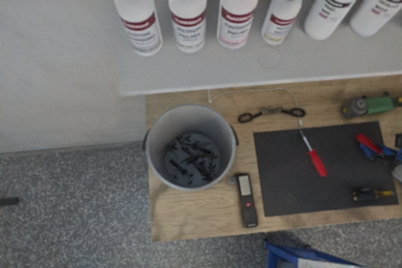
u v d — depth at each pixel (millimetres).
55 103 1200
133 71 616
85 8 678
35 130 1515
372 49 636
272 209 1035
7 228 1866
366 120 1124
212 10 656
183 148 1066
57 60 884
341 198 1046
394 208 1040
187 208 1034
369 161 1082
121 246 1846
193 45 597
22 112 1260
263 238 1867
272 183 1057
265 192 1050
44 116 1332
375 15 577
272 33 597
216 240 1862
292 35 642
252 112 1126
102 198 1920
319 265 1156
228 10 512
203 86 611
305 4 663
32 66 904
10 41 773
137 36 549
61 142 1788
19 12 672
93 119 1436
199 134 1092
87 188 1935
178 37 580
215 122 920
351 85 1160
